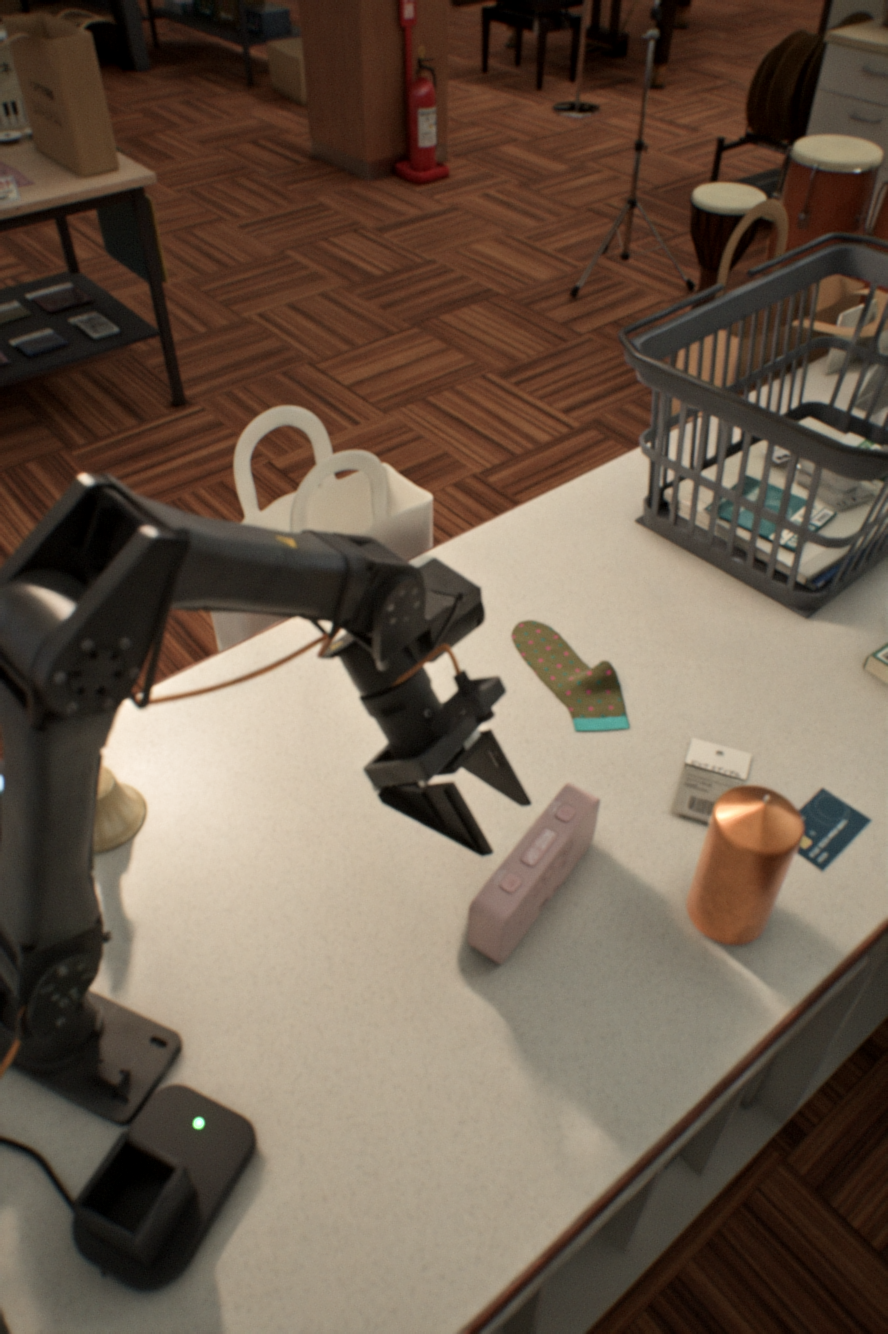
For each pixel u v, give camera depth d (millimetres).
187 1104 737
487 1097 758
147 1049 773
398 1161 724
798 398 1448
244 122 5528
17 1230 690
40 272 4053
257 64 6427
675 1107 753
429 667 1097
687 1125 761
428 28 4610
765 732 1029
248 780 981
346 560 701
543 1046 787
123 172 2794
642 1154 729
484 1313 656
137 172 2794
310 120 4996
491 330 3689
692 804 954
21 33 2628
